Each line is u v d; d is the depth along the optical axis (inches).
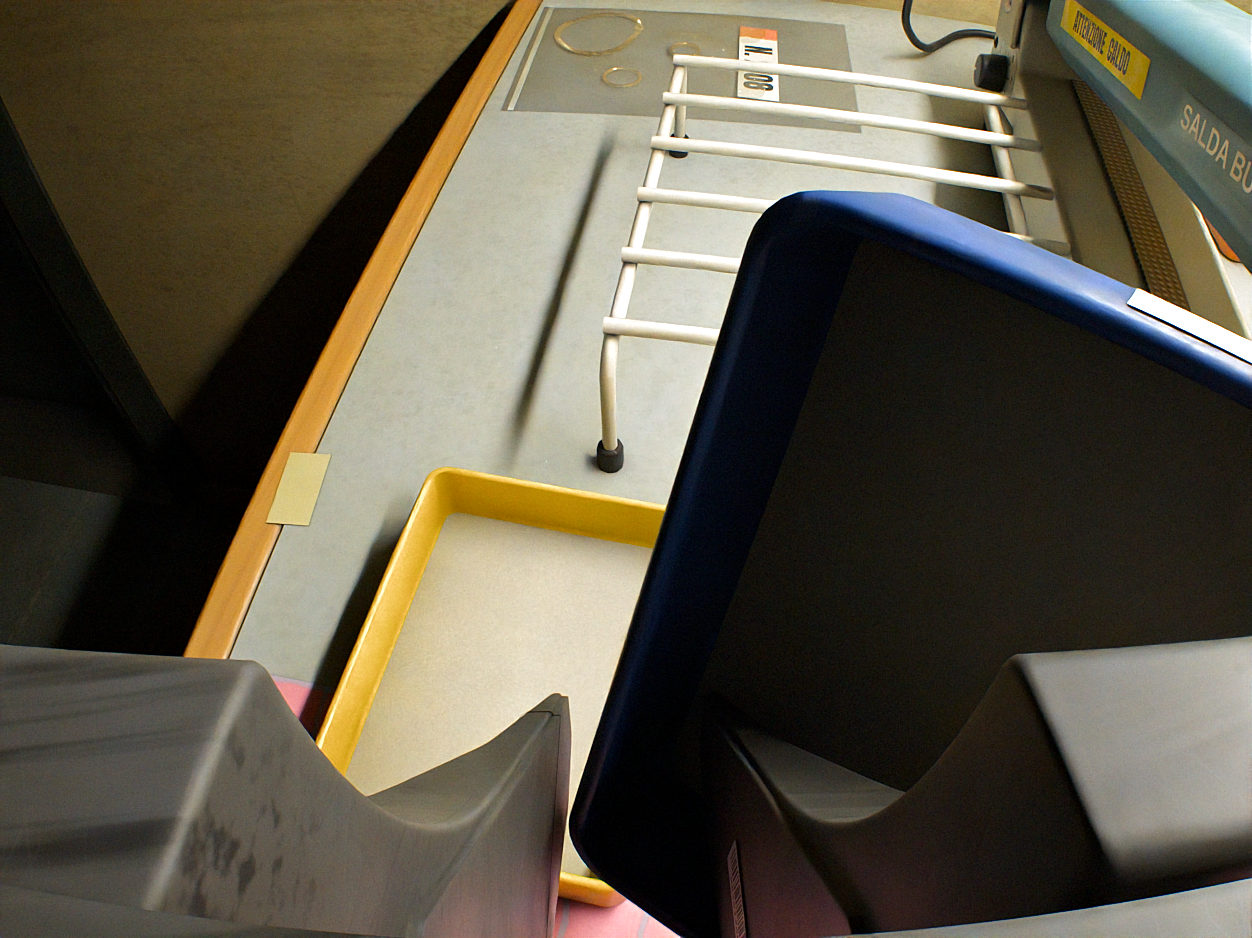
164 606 52.42
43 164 34.87
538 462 14.58
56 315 53.30
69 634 51.07
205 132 32.70
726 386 3.87
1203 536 3.69
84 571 53.83
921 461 4.42
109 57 30.03
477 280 17.20
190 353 44.47
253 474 53.24
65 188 35.94
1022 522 4.19
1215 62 9.21
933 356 4.24
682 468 4.08
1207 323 3.38
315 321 41.01
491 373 15.74
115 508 56.82
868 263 4.31
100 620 51.72
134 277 40.27
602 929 10.30
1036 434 4.05
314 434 15.00
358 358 16.15
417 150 32.32
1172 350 2.79
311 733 11.80
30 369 59.12
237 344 43.27
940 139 20.24
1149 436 3.74
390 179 33.61
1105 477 3.91
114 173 34.94
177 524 56.06
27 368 59.08
